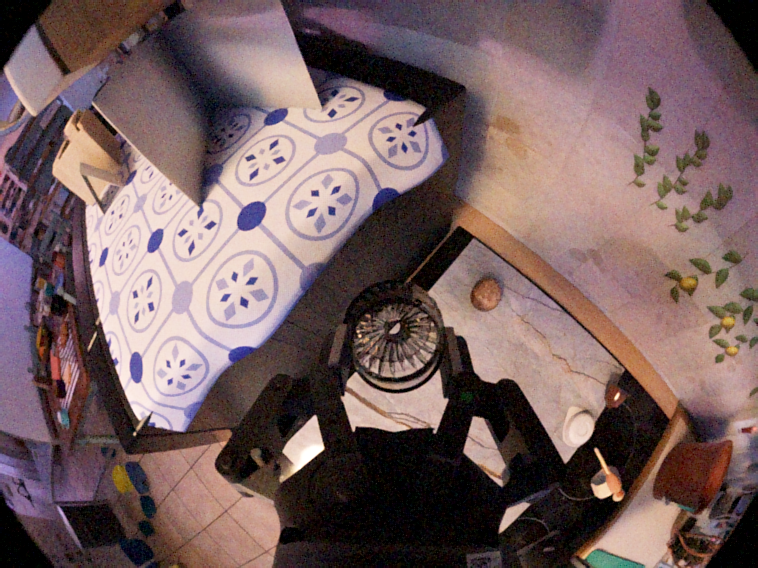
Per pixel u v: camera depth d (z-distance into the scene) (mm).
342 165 183
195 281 175
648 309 297
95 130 212
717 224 122
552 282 428
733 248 108
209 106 238
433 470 83
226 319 167
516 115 271
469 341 415
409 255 380
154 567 737
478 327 419
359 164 182
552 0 115
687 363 254
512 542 293
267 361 259
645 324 319
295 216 174
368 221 241
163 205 212
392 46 298
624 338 375
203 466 1233
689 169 128
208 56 169
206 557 993
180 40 146
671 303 245
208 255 180
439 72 294
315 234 183
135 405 154
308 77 180
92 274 209
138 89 118
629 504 249
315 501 79
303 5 294
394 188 207
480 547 51
